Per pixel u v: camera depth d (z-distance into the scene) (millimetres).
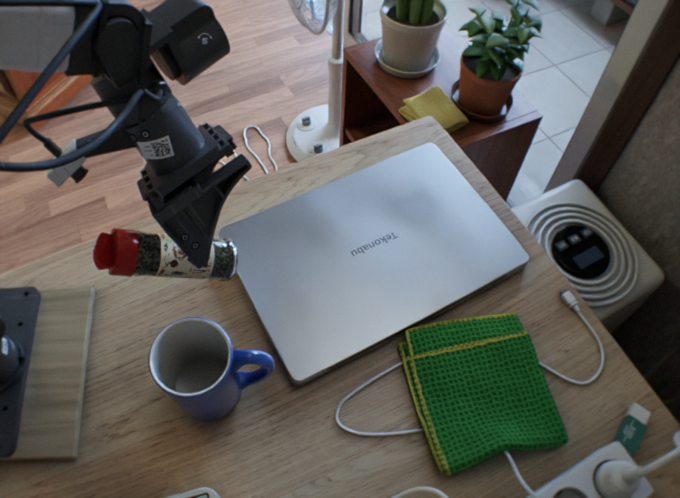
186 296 628
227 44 474
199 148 490
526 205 1003
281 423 542
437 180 702
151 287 636
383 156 751
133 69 407
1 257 1518
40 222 1592
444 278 618
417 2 990
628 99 892
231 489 504
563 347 584
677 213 885
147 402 554
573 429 529
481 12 895
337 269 627
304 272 625
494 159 1085
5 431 511
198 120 1832
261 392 562
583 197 1011
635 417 522
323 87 1920
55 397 544
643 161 918
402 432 532
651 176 913
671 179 873
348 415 546
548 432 513
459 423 527
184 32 445
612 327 1034
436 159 723
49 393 546
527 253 636
